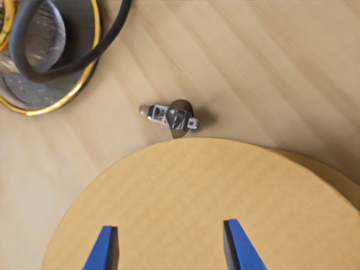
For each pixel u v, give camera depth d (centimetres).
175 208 26.3
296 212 23.5
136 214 27.4
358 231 22.2
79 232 29.0
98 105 37.7
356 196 28.4
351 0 29.9
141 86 36.1
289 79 31.1
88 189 29.0
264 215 24.1
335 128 29.6
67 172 38.4
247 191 24.6
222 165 25.4
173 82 34.9
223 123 32.9
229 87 32.9
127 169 27.9
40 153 39.8
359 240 22.1
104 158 36.9
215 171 25.5
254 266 16.4
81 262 28.7
